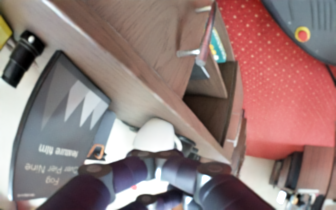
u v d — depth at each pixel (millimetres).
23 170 81
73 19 67
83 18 72
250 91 886
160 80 141
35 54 105
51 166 125
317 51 161
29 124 91
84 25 74
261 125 1301
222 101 563
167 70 167
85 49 96
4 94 217
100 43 87
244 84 852
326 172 624
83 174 57
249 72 725
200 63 152
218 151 375
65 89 131
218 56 567
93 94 181
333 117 445
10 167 68
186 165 77
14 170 69
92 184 51
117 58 100
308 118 712
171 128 222
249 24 448
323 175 650
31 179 91
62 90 127
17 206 189
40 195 101
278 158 2496
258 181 2868
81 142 179
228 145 573
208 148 362
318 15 88
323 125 614
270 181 2469
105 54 94
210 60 393
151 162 91
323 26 95
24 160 84
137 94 153
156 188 847
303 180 906
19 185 71
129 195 658
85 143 189
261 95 857
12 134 242
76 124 162
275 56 509
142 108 205
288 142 1365
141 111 227
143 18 128
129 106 227
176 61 180
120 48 100
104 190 54
